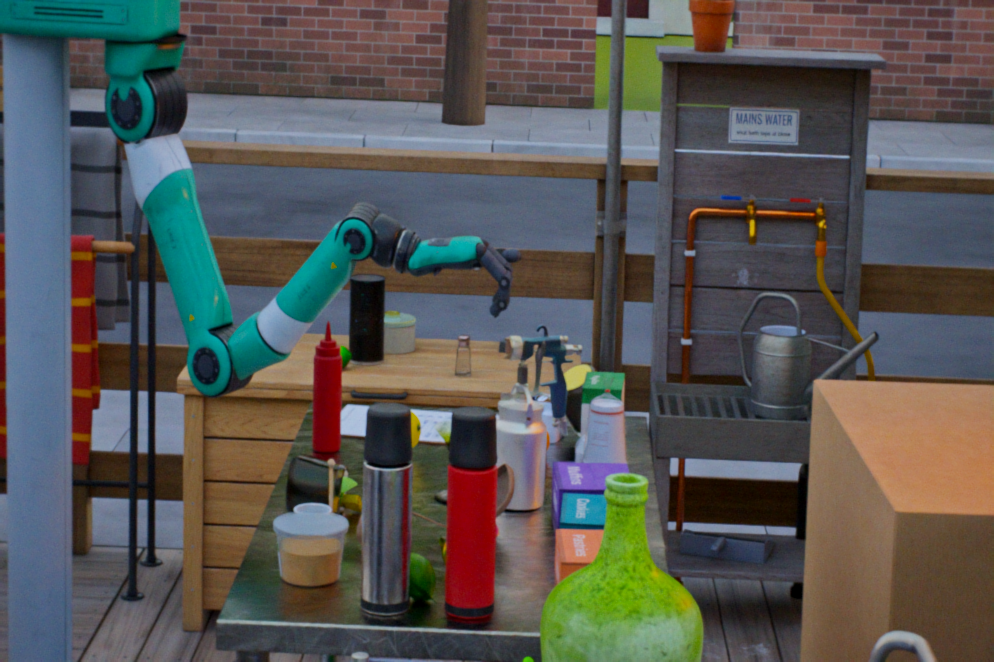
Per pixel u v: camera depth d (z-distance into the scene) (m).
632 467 4.279
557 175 6.573
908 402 4.564
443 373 6.237
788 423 6.234
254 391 6.081
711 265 6.573
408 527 3.433
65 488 4.254
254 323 4.049
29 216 4.137
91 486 6.809
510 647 3.387
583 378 4.413
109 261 6.534
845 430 4.335
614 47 6.470
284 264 6.688
